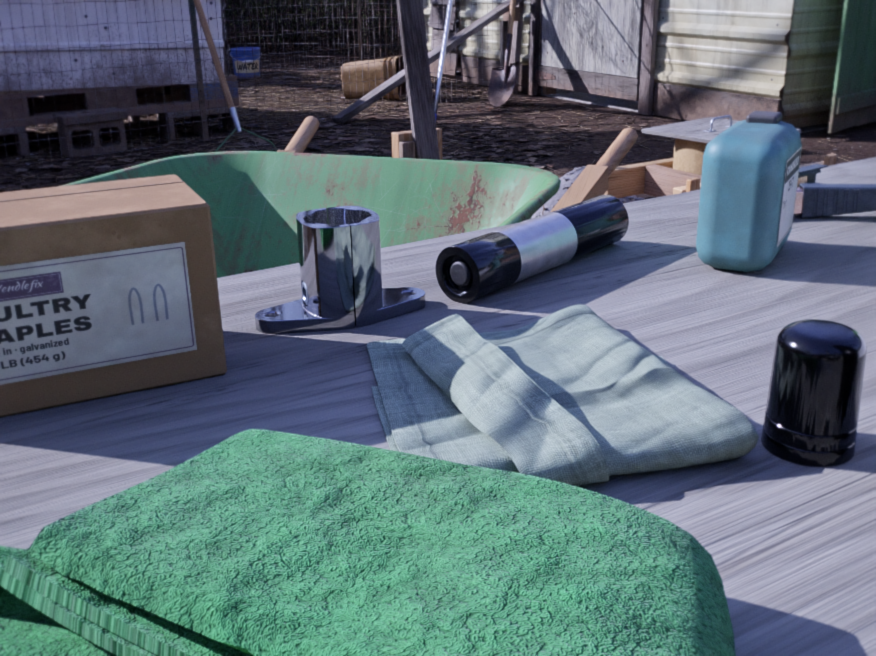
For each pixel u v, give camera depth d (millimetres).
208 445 328
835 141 4899
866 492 293
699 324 427
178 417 348
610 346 373
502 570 209
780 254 523
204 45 5208
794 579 253
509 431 307
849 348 296
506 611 194
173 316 365
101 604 212
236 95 5406
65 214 345
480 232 575
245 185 1599
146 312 360
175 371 373
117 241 348
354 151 4786
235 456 268
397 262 521
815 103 5146
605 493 295
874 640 230
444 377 354
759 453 317
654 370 350
